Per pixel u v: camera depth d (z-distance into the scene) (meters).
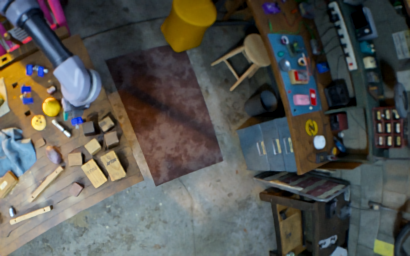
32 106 0.601
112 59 1.190
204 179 1.812
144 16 1.071
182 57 1.305
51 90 0.583
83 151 0.738
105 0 0.925
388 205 1.067
